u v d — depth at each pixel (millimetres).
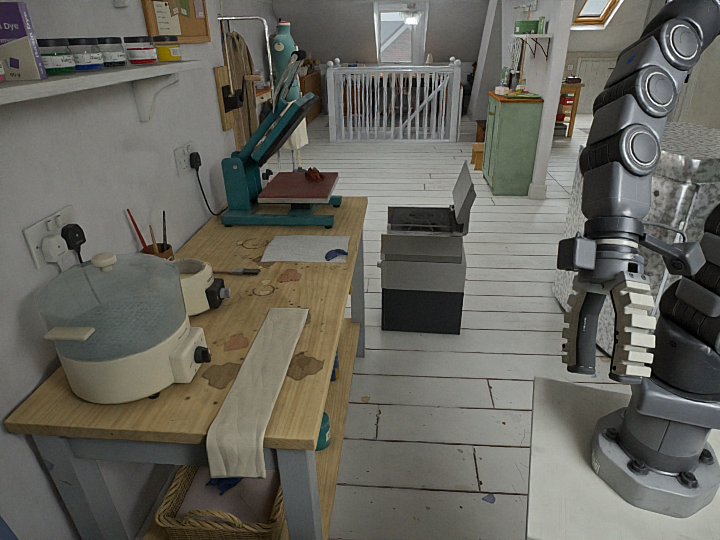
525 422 1840
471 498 1543
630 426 653
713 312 529
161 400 869
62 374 940
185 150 1534
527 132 4080
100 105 1116
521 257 3176
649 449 629
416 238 2153
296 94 4226
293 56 1418
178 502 1182
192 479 1259
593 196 396
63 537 1018
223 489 1218
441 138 6476
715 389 559
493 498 1542
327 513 1287
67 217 1001
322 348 1006
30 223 911
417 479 1613
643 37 419
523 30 4033
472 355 2226
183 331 894
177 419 825
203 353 908
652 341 351
